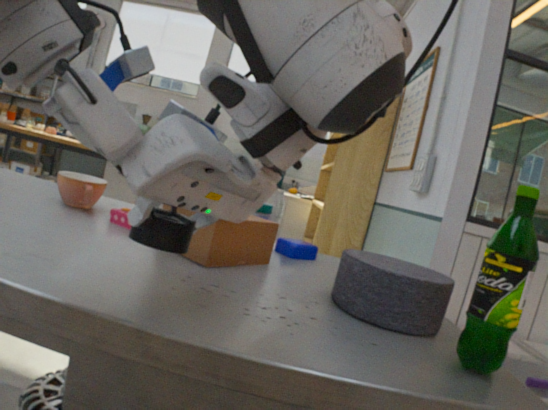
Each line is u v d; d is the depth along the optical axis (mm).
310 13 250
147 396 390
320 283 718
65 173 857
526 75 5296
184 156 324
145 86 5720
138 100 5757
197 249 638
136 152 338
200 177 377
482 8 1541
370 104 270
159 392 389
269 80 290
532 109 5525
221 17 278
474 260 1532
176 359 358
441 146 1720
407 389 357
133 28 5778
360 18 254
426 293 522
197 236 641
